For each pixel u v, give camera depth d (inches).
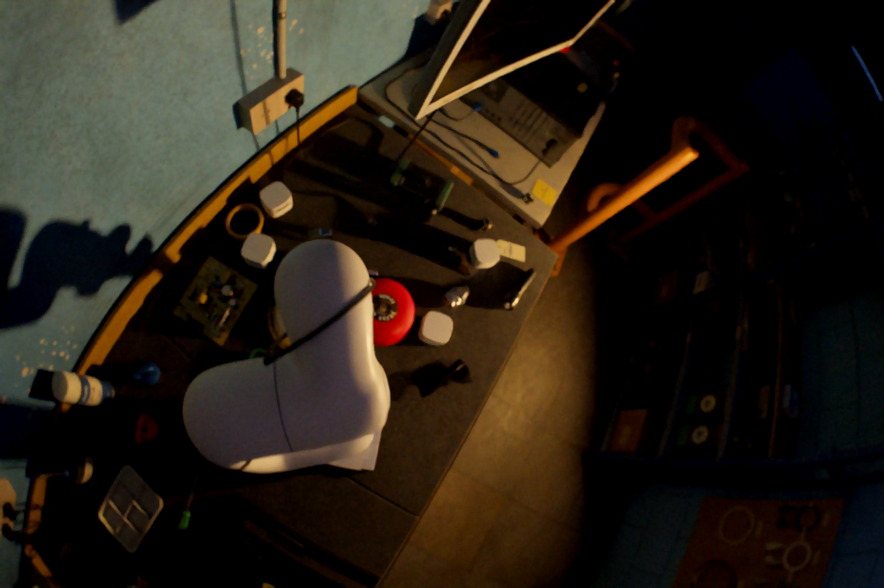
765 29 118.17
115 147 12.71
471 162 37.62
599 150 102.73
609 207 58.66
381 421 10.20
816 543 23.88
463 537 54.93
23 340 9.85
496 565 55.13
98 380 17.35
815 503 28.20
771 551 29.90
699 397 53.64
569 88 39.27
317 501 23.47
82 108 8.69
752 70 88.16
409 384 29.13
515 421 65.35
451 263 34.02
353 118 34.55
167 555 16.88
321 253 9.28
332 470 24.69
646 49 164.86
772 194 103.88
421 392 28.72
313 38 22.83
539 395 68.91
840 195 48.00
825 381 37.98
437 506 55.23
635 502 60.86
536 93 35.95
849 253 42.02
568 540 61.60
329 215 30.72
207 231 25.87
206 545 18.75
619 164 104.86
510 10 11.59
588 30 63.56
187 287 24.03
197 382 8.28
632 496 62.65
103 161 12.33
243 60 18.16
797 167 102.61
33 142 6.30
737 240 78.24
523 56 19.05
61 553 8.89
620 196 55.74
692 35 139.58
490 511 58.17
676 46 150.43
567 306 78.15
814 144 85.42
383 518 24.90
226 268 25.71
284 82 22.55
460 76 14.88
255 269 26.80
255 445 8.32
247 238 25.57
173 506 18.67
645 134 120.52
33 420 11.51
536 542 59.20
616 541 57.66
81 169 10.89
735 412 43.52
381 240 31.98
